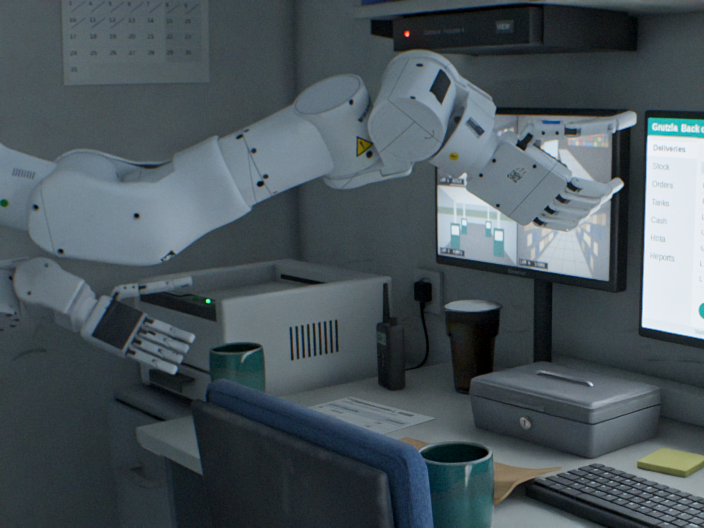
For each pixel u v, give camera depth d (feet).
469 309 6.087
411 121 3.494
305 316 6.351
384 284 6.271
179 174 3.494
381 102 3.449
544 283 6.138
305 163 3.599
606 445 5.241
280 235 8.179
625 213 5.485
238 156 3.529
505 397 5.442
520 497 4.688
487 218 6.102
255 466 4.171
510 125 5.821
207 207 3.551
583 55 5.955
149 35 7.039
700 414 5.703
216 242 7.810
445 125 3.538
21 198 3.371
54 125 6.741
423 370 6.830
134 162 3.686
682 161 5.084
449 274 7.146
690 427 5.715
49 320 5.645
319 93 3.601
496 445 5.380
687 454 5.173
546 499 4.591
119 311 5.622
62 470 7.345
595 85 5.943
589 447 5.164
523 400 5.365
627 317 6.150
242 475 4.275
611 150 5.371
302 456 3.883
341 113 3.512
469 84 3.689
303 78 7.855
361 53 7.318
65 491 7.394
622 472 4.793
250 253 8.033
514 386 5.419
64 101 6.747
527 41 5.030
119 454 6.850
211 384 4.471
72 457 7.379
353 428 3.844
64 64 6.673
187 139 7.448
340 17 7.402
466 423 5.734
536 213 3.828
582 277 5.698
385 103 3.448
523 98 6.345
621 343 6.223
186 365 6.439
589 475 4.749
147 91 7.144
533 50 5.602
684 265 5.212
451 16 5.351
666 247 5.264
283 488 4.059
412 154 3.593
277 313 6.211
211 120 7.543
